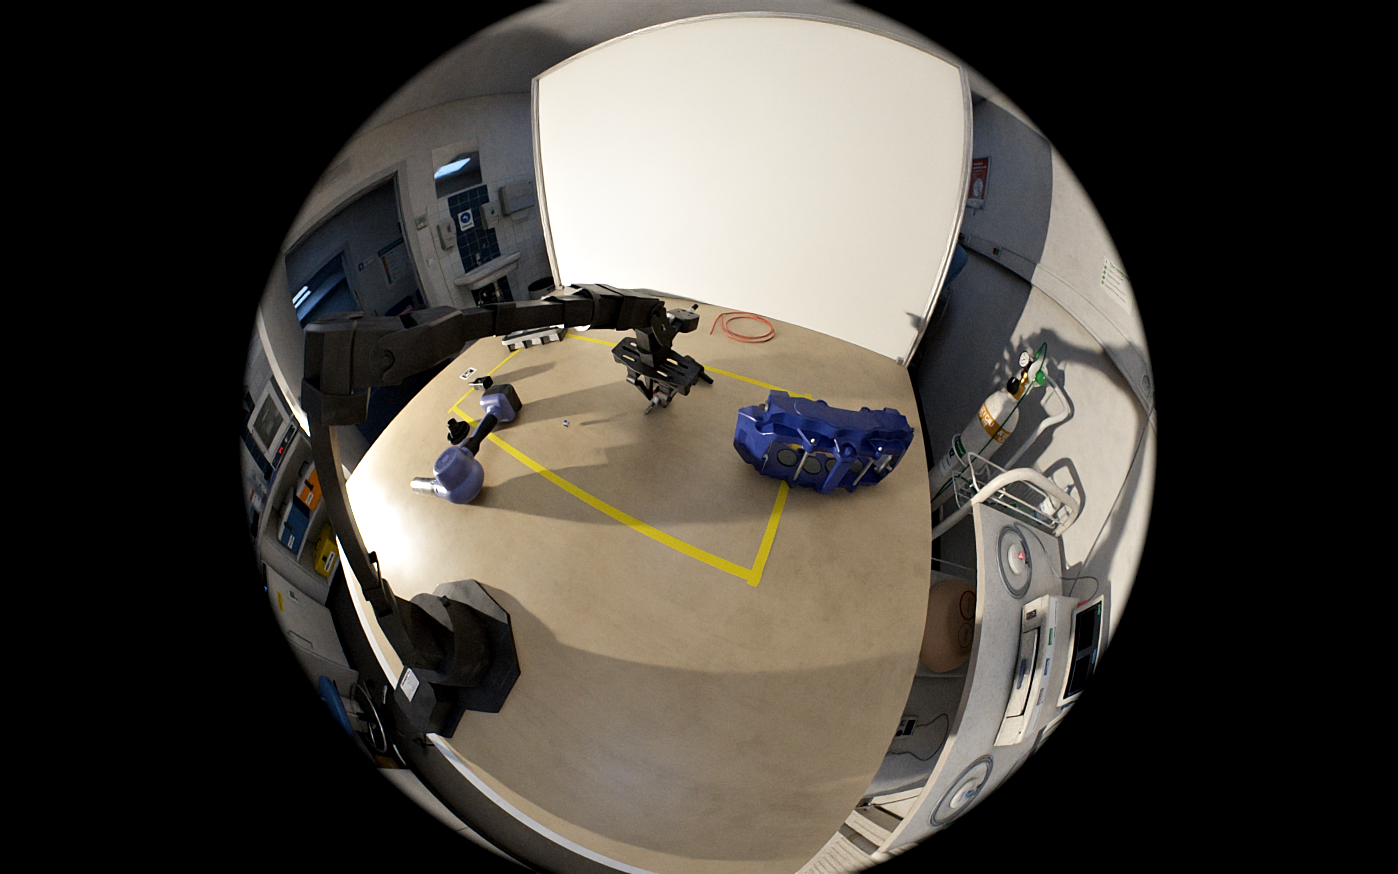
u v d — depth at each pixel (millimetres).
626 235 760
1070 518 212
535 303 203
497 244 1675
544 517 380
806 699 222
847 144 336
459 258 1405
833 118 293
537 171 603
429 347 108
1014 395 443
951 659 331
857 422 322
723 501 408
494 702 181
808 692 228
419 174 594
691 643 279
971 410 990
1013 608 212
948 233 364
